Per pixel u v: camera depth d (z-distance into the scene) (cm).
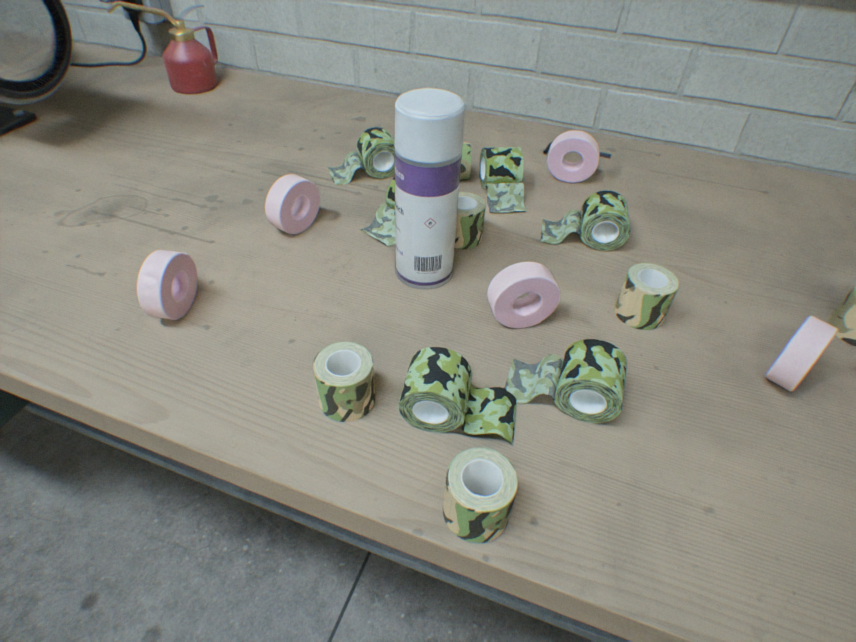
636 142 88.2
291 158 82.1
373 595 121.6
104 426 50.0
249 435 46.6
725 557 39.7
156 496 137.7
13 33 68.9
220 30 104.2
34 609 117.8
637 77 83.3
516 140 87.8
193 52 95.5
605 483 43.9
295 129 89.3
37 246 65.3
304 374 51.6
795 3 70.6
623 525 41.3
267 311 57.8
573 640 115.7
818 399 50.5
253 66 106.7
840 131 78.0
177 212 71.1
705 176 80.6
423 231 55.4
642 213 72.9
